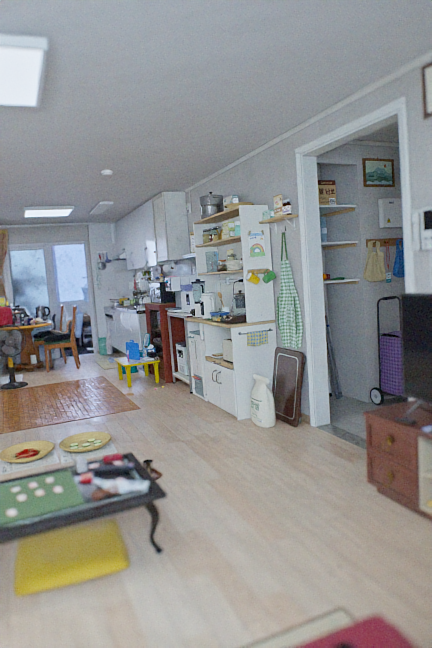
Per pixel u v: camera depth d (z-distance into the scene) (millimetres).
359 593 1766
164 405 4653
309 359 3655
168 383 5608
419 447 2200
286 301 3870
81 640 1628
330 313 4579
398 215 4137
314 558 2012
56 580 1929
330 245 4264
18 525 1883
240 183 4429
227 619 1687
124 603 1812
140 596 1848
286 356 3877
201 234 4916
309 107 3073
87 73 2318
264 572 1944
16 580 1960
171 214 5725
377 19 1985
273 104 2972
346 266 4283
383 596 1737
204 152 4039
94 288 8261
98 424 4183
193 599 1809
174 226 5749
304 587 1829
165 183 5255
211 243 4508
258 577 1914
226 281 4798
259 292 3999
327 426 3668
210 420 4066
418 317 2372
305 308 3627
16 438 3945
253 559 2041
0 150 3487
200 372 4738
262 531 2260
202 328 4611
